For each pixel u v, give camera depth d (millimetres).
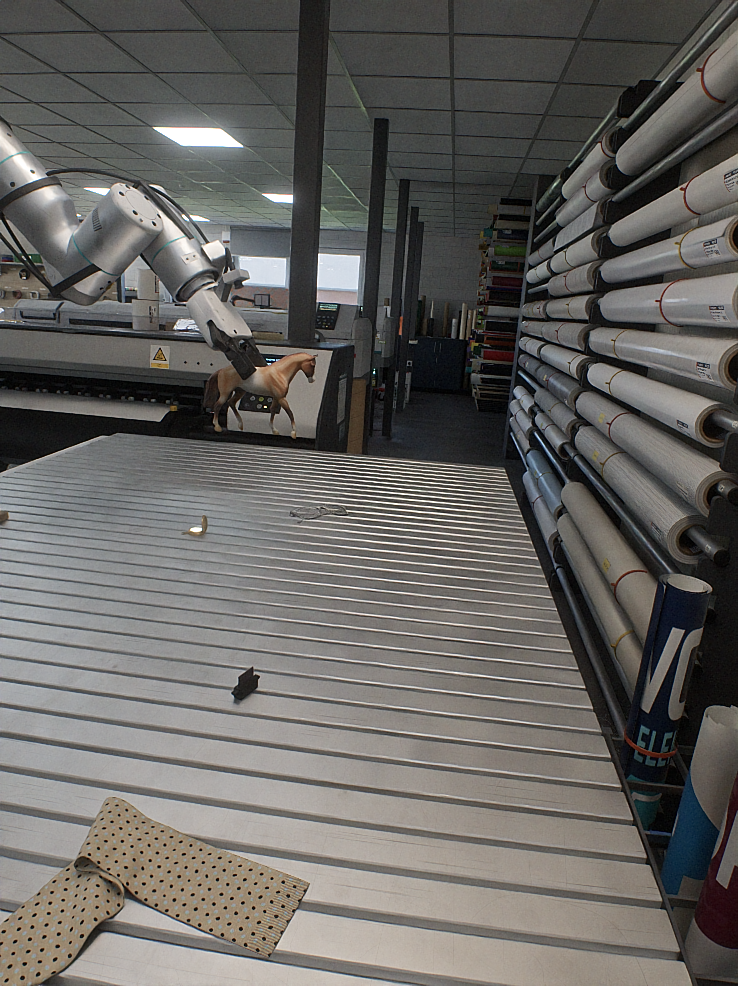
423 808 607
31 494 1445
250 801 601
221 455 1930
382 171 4465
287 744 685
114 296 8475
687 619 1260
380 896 509
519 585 1136
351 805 605
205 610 969
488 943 474
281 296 10956
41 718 693
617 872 545
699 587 1300
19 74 3806
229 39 3163
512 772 664
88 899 472
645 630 1755
